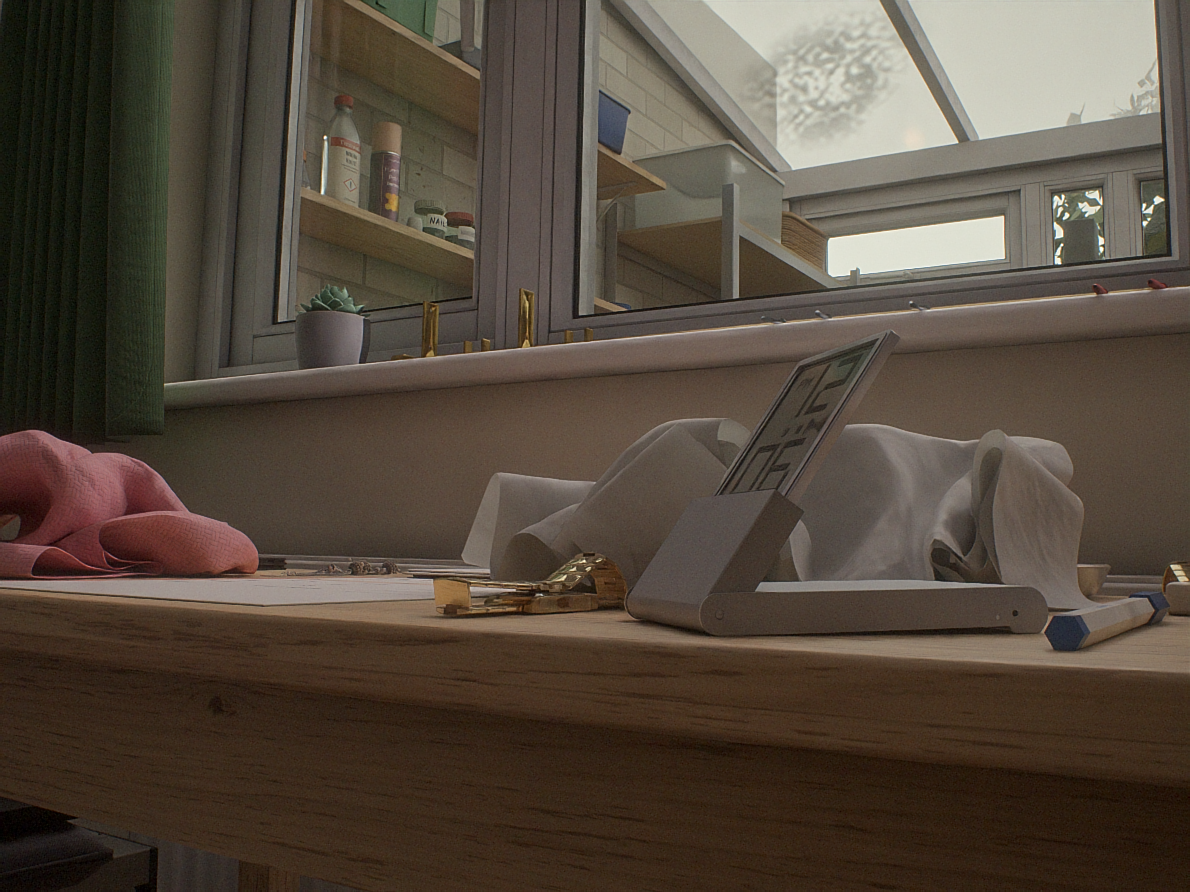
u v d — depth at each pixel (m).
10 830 0.761
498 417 1.084
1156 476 0.776
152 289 1.237
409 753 0.355
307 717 0.380
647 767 0.310
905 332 0.846
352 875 0.363
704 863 0.299
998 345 0.840
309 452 1.215
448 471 1.111
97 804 0.437
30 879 0.758
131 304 1.232
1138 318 0.761
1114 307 0.768
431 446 1.125
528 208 1.239
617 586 0.414
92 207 1.295
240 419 1.279
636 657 0.265
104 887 0.894
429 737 0.351
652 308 1.171
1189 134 0.892
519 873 0.329
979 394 0.847
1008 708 0.220
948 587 0.302
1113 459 0.792
